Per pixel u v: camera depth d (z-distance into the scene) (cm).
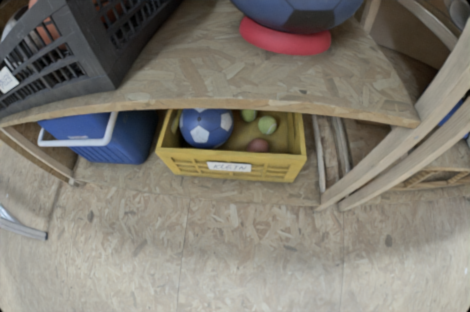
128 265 59.5
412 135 19.5
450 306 28.3
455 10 9.9
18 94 20.3
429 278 42.9
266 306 51.7
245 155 47.7
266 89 19.8
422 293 40.5
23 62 14.8
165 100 20.3
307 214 65.6
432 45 36.8
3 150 98.1
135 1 38.7
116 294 53.4
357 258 55.7
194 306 52.7
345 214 64.0
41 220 66.9
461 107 14.2
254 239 63.1
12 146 38.3
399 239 55.6
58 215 68.6
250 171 55.4
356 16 46.5
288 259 58.9
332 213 64.8
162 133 52.4
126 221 67.7
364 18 40.3
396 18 36.1
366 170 32.4
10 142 37.2
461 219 50.2
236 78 20.8
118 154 59.3
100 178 66.0
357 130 68.8
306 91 19.4
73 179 68.4
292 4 14.4
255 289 54.9
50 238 62.6
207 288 55.8
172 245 63.3
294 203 58.1
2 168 87.3
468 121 13.0
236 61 22.3
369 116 18.7
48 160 52.8
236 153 48.1
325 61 22.0
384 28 41.6
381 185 39.9
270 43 22.4
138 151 61.8
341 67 21.4
